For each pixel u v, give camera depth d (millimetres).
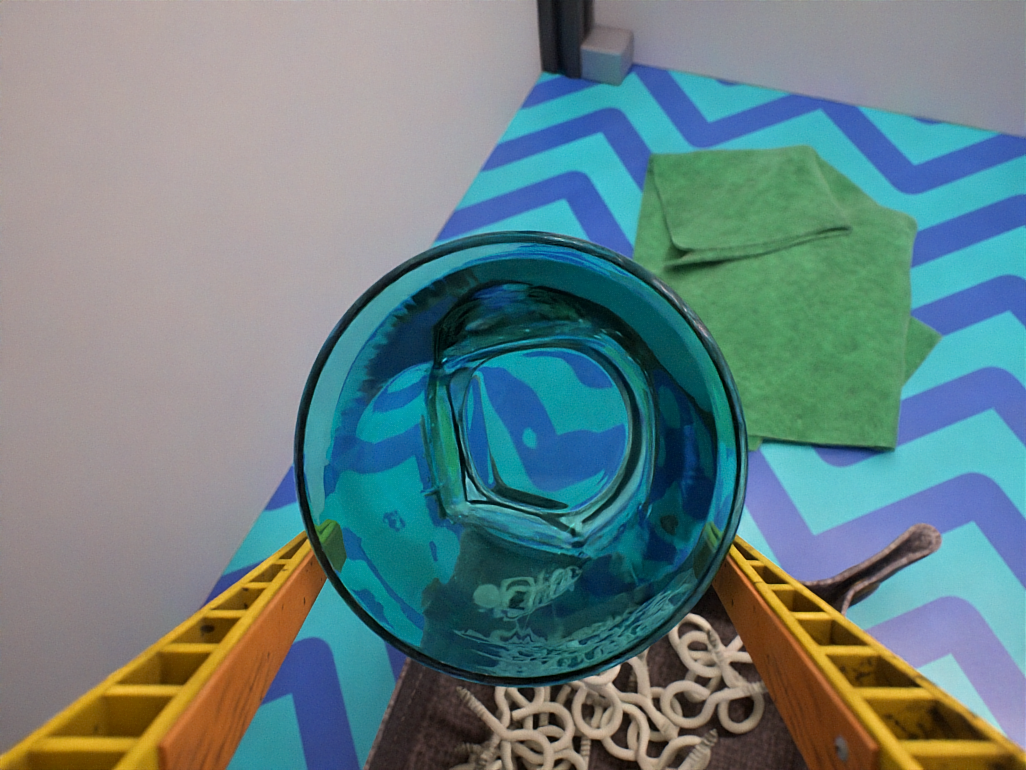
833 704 97
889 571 311
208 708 99
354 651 362
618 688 340
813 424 392
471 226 495
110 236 265
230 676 107
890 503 374
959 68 470
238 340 344
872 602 350
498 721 334
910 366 406
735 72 535
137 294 283
